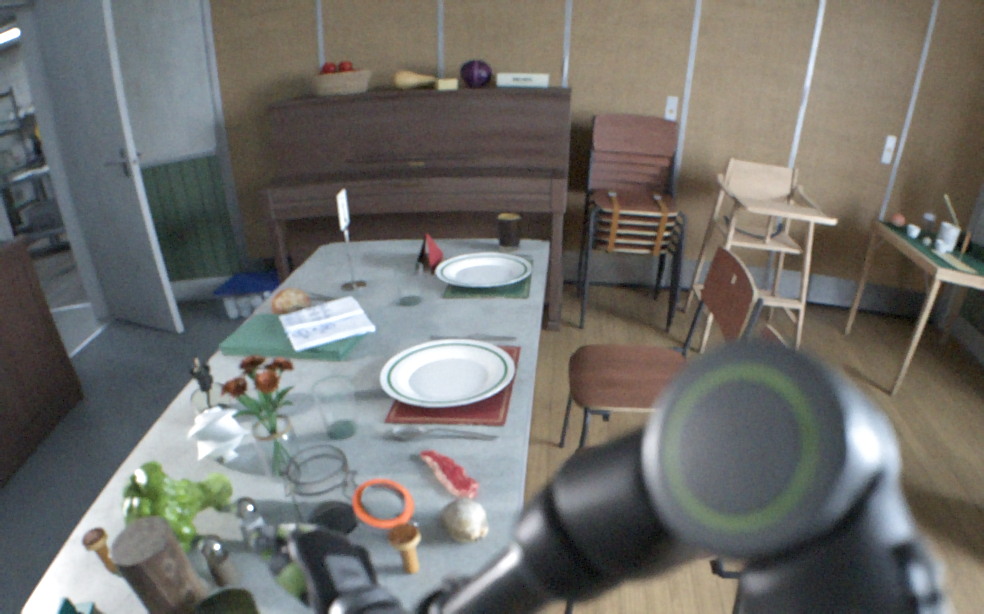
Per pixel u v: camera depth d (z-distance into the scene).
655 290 3.248
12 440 1.833
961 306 3.413
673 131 2.526
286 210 2.309
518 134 2.386
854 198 2.987
